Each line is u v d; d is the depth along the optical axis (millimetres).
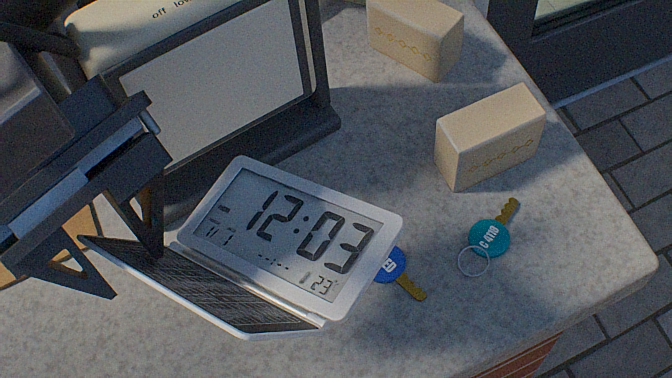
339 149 557
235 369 472
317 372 468
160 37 392
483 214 521
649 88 1555
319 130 550
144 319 493
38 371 476
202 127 465
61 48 243
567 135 553
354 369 468
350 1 637
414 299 491
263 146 543
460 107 572
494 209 523
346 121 570
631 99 1542
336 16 630
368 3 564
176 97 429
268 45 441
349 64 600
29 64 294
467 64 594
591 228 510
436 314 484
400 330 480
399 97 580
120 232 530
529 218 517
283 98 491
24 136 201
